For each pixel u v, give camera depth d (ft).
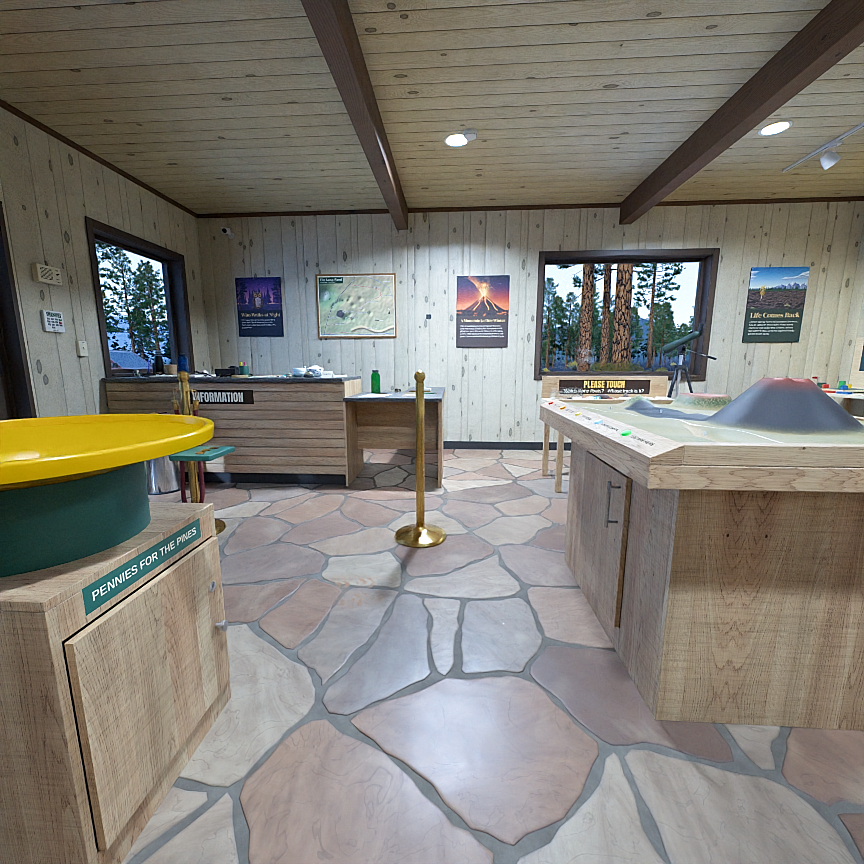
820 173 12.361
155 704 3.066
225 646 4.013
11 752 2.467
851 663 3.736
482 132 10.135
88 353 11.048
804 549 3.588
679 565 3.687
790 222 14.351
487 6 6.560
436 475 12.633
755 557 3.629
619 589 4.737
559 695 4.258
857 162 11.688
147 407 11.542
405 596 6.073
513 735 3.801
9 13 6.671
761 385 4.205
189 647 3.459
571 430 5.241
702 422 4.477
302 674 4.552
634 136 10.326
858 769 3.477
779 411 3.928
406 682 4.435
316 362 16.287
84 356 10.930
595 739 3.770
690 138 10.301
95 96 8.744
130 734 2.828
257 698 4.227
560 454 10.765
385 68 7.930
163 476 10.795
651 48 7.439
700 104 9.052
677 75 8.138
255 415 11.373
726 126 8.938
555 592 6.172
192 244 15.398
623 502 4.591
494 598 6.034
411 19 6.802
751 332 15.000
